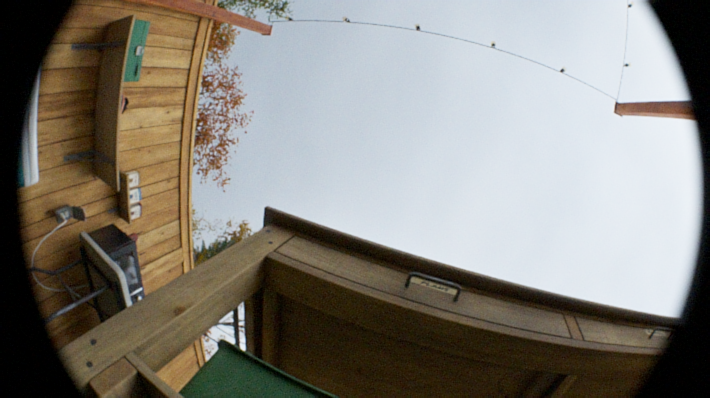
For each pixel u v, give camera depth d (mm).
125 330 353
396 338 686
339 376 774
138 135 1700
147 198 1917
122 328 353
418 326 623
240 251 694
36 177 707
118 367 282
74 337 1230
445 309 635
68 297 1218
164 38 1625
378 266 769
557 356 534
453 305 653
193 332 482
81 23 937
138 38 1153
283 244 788
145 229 1948
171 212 2208
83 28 969
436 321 607
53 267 1101
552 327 592
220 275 586
